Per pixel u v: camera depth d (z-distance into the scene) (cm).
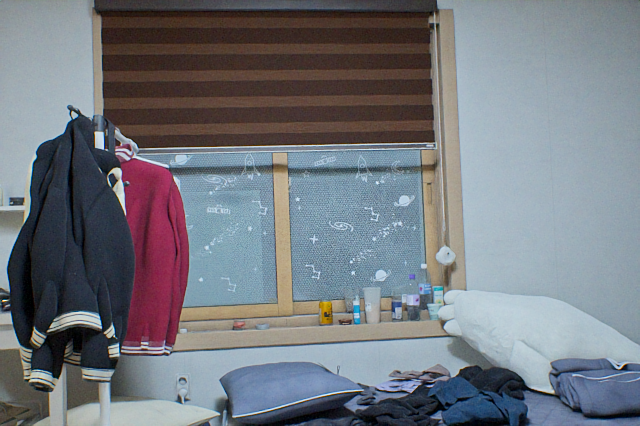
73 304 188.6
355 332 305.2
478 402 229.7
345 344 305.9
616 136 326.6
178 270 237.7
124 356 294.1
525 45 323.3
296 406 233.5
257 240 338.3
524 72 322.6
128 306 201.7
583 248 321.8
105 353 195.1
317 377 241.4
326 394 235.6
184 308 307.6
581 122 324.8
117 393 293.0
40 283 187.7
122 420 227.4
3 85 293.5
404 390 278.8
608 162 325.5
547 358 269.0
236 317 310.2
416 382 284.8
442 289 319.3
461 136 317.3
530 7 324.6
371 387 291.9
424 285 317.4
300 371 254.8
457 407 227.8
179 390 295.9
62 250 191.3
